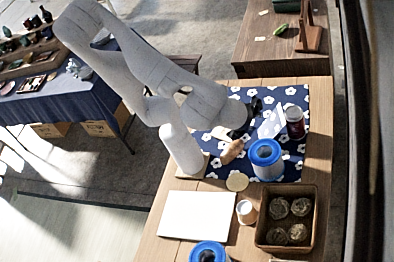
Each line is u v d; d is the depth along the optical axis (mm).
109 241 2039
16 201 2584
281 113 1114
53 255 2101
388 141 552
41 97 2095
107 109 1980
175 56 2359
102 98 1978
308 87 1293
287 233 927
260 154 1103
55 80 2147
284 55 1368
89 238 2103
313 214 953
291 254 910
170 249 1050
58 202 2406
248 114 832
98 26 654
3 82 2502
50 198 2461
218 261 873
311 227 933
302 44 1313
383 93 672
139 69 650
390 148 511
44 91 2110
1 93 2357
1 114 2429
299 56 1334
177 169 1236
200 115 665
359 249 106
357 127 139
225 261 886
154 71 647
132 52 646
